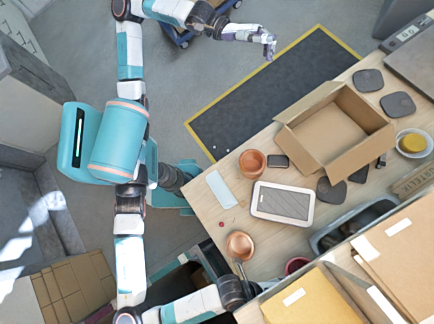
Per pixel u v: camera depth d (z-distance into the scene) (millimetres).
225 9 2200
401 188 872
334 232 916
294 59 2044
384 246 503
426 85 914
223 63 2223
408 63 949
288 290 527
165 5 757
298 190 912
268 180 1030
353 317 486
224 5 2173
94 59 2664
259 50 2156
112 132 677
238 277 688
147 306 778
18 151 2218
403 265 488
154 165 1045
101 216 2190
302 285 522
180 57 2365
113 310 1129
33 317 1417
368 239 513
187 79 2286
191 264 1788
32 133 2242
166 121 2240
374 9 1967
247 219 1016
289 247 950
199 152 2082
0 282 1371
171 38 2449
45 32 2990
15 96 1851
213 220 1052
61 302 1588
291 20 2141
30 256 1853
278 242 964
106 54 2634
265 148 1064
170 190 1525
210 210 1065
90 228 2192
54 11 3038
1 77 1679
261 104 2030
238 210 1034
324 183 953
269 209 918
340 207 935
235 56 2206
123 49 897
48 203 2373
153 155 1041
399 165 916
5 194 2019
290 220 897
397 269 489
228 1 2170
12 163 2254
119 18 869
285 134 932
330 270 522
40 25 3047
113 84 2510
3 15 2353
